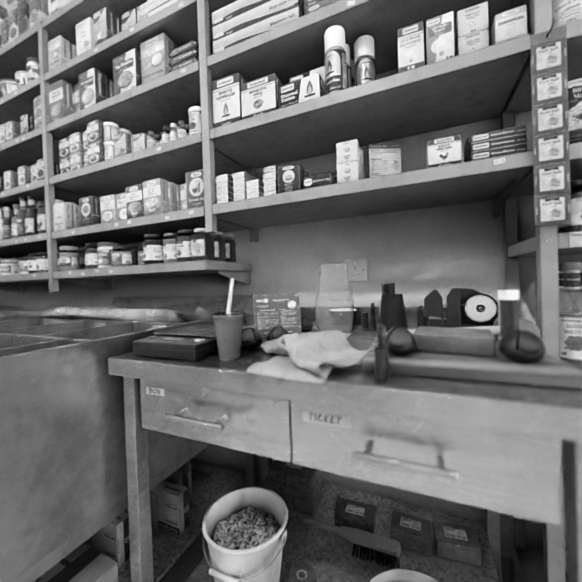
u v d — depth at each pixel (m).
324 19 0.849
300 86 0.890
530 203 0.920
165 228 1.240
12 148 1.553
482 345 0.500
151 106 1.231
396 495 1.103
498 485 0.407
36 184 1.445
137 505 0.687
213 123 1.027
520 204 0.930
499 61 0.694
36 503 0.572
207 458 1.460
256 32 0.949
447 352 0.527
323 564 0.843
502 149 0.694
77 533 0.638
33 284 2.039
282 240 1.267
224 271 1.158
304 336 0.599
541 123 0.634
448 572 0.809
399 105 0.857
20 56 1.561
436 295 0.881
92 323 1.199
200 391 0.614
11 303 2.160
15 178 1.584
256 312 0.842
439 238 1.024
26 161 1.714
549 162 0.631
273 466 1.086
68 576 0.761
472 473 0.419
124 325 1.072
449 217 1.011
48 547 0.587
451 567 0.822
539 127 0.636
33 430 0.571
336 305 1.178
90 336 0.962
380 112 0.890
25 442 0.559
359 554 0.870
